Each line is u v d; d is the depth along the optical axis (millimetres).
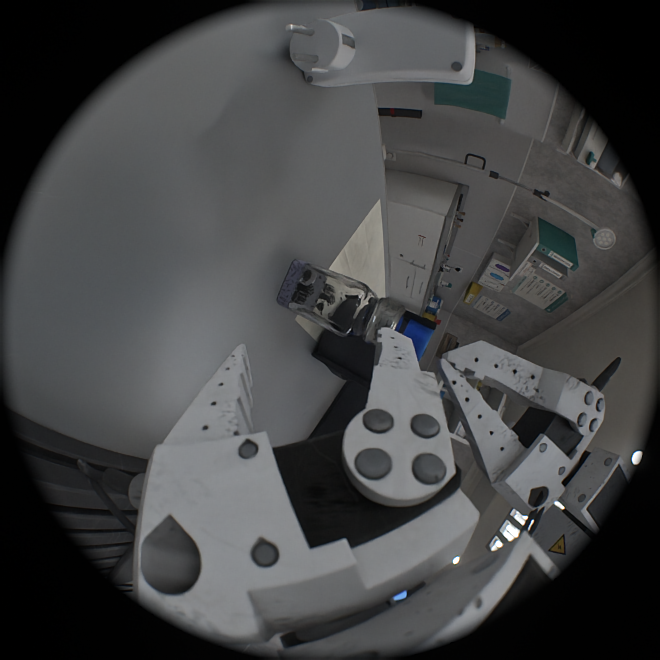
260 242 137
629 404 360
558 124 275
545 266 866
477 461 80
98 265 56
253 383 203
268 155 104
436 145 911
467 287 1929
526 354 1933
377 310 145
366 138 170
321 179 154
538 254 886
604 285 717
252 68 56
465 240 1454
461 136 764
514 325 1872
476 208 1140
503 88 288
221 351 149
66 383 52
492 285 1570
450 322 2492
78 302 52
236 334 157
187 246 94
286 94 83
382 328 109
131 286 75
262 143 95
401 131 944
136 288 78
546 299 1286
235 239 119
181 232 87
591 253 683
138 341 88
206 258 108
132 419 94
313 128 116
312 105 102
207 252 106
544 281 1179
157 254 81
